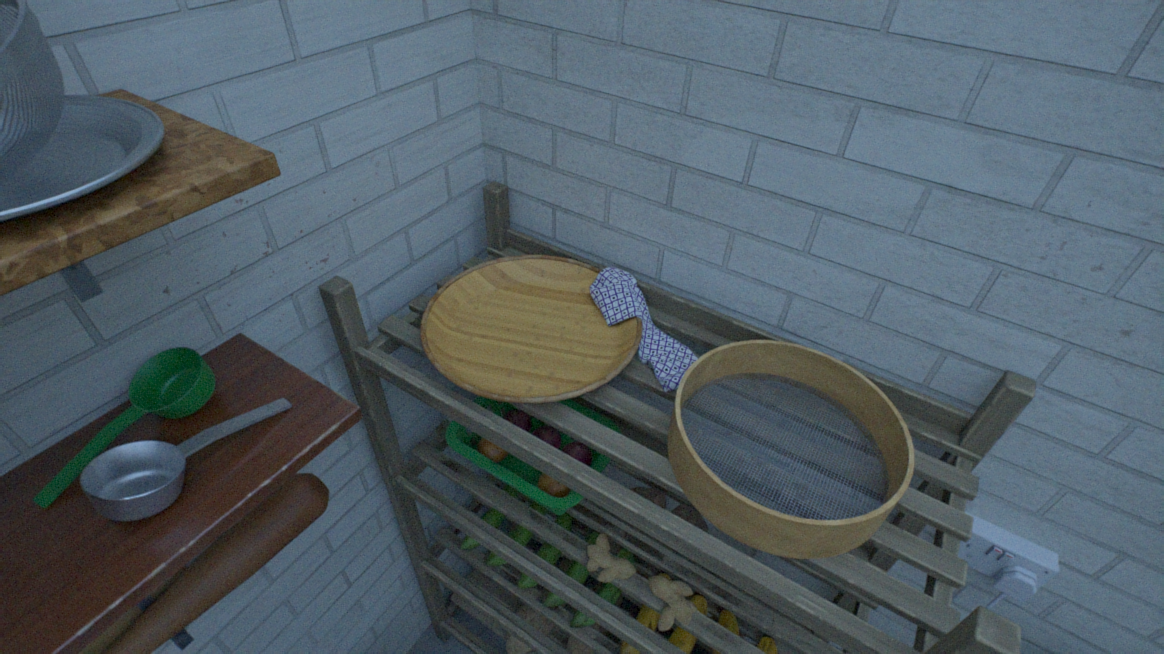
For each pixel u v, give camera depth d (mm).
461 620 1737
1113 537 839
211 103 658
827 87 715
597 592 1309
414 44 865
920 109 675
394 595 1470
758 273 916
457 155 1038
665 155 890
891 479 755
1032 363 766
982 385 819
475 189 1118
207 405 702
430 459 1188
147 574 549
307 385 732
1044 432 808
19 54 366
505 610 1310
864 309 852
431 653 1666
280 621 1122
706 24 751
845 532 658
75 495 606
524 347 936
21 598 528
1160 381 697
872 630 635
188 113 641
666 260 1002
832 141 747
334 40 754
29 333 595
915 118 683
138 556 561
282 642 1152
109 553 562
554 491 1092
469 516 1097
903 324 833
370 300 993
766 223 861
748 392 871
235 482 626
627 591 1011
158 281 683
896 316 832
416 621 1638
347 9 753
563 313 1003
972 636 516
